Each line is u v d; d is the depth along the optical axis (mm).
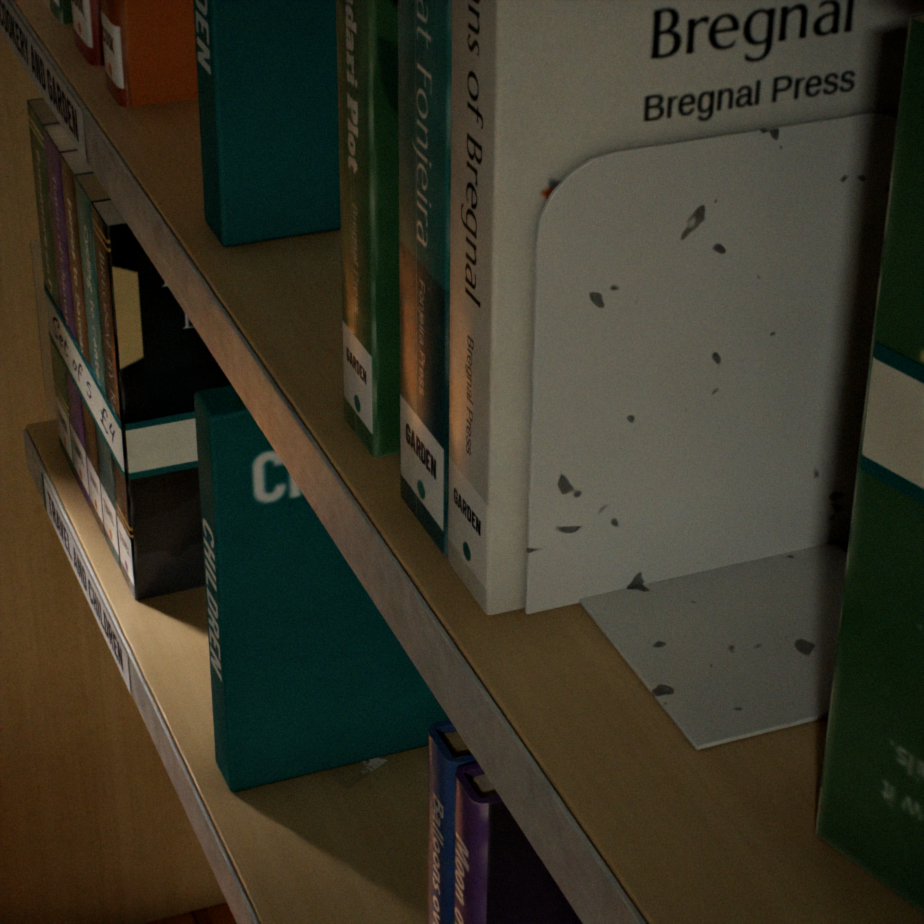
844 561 620
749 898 504
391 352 654
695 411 587
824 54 553
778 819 527
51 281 1136
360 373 666
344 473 662
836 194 570
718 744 551
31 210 1278
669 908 501
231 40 756
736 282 572
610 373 571
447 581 613
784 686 570
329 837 933
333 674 946
